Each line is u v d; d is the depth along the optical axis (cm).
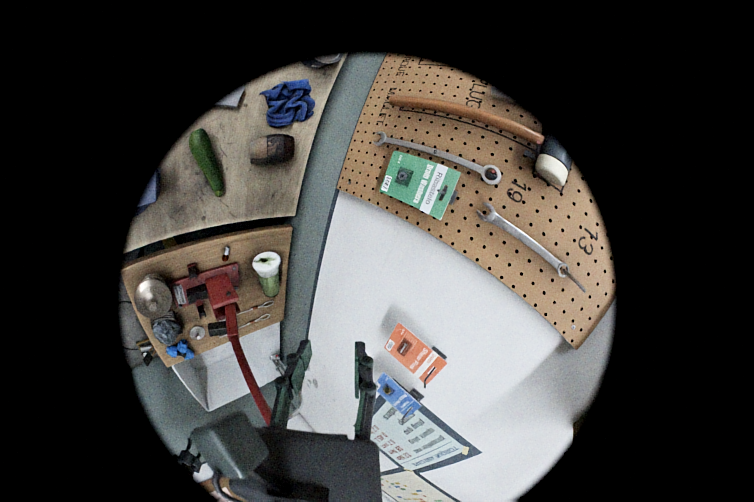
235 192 41.9
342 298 60.0
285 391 17.2
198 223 38.5
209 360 106.0
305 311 77.3
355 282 54.6
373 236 46.3
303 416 133.5
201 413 101.3
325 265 61.0
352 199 46.9
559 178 13.9
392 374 55.4
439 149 27.7
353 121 38.2
